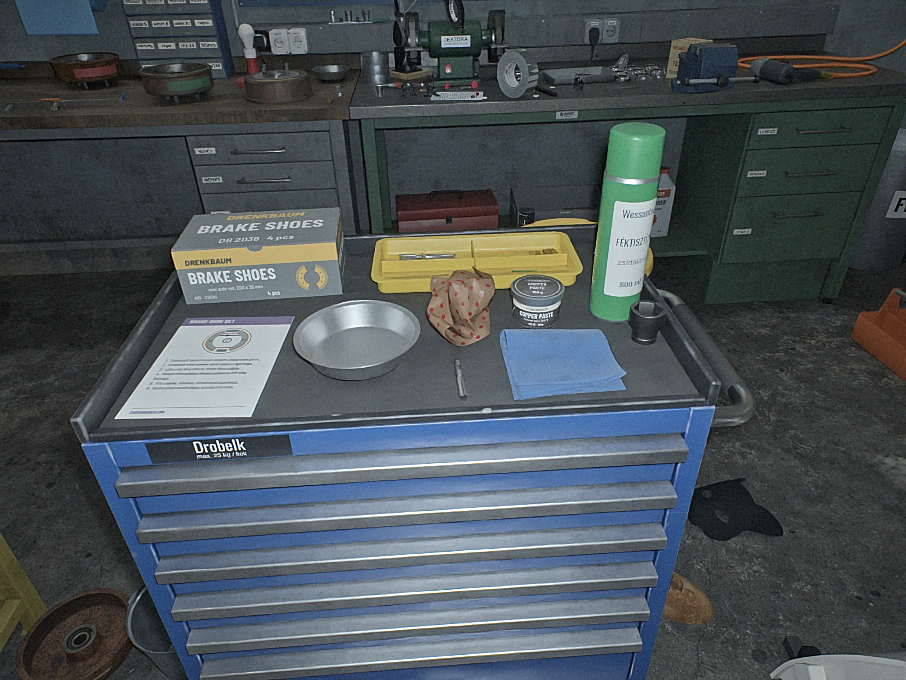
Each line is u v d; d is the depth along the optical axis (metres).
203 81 2.158
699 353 0.712
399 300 0.890
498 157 2.924
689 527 1.716
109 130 2.125
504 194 3.023
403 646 0.893
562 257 0.954
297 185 2.266
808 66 2.421
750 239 2.502
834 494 1.807
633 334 0.786
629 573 0.814
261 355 0.780
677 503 0.766
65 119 2.059
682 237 2.766
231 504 0.720
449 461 0.680
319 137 2.180
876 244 2.861
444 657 0.879
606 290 0.804
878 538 1.677
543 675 0.959
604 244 0.777
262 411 0.689
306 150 2.201
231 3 2.501
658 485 0.743
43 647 1.420
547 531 0.781
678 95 2.139
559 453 0.686
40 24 2.333
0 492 1.886
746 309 2.671
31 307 2.822
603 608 0.855
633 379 0.723
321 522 0.714
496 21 2.246
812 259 2.629
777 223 2.472
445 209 2.611
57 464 1.979
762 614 1.500
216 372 0.751
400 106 2.099
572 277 0.903
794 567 1.606
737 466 1.907
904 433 2.013
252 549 0.764
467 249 1.010
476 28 2.252
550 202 2.903
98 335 2.612
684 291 2.816
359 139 2.754
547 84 2.320
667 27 2.559
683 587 1.492
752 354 2.395
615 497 0.729
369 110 2.100
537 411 0.672
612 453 0.686
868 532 1.694
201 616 0.792
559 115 2.189
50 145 2.774
